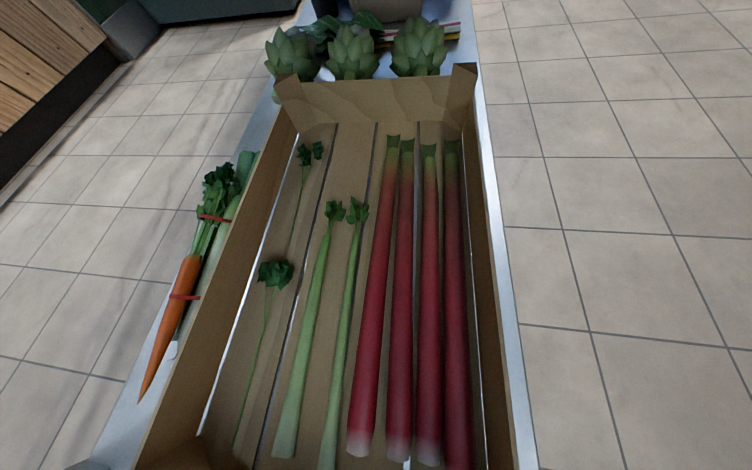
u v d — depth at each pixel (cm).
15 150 80.6
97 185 72.9
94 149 81.5
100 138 83.9
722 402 34.0
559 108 62.4
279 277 28.3
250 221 29.8
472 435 19.9
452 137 36.8
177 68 99.4
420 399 21.5
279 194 36.3
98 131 86.1
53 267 60.9
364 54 38.9
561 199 51.0
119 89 97.9
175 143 77.1
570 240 46.9
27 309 56.3
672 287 41.1
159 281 55.0
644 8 76.4
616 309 40.7
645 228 46.1
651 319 39.5
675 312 39.5
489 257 21.7
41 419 45.0
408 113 38.1
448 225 28.8
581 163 54.3
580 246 46.2
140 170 73.4
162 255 58.1
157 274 55.9
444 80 32.4
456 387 21.3
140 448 18.5
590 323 40.3
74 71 93.7
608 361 37.7
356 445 20.4
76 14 89.8
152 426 19.1
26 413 45.8
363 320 25.1
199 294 28.3
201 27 114.5
